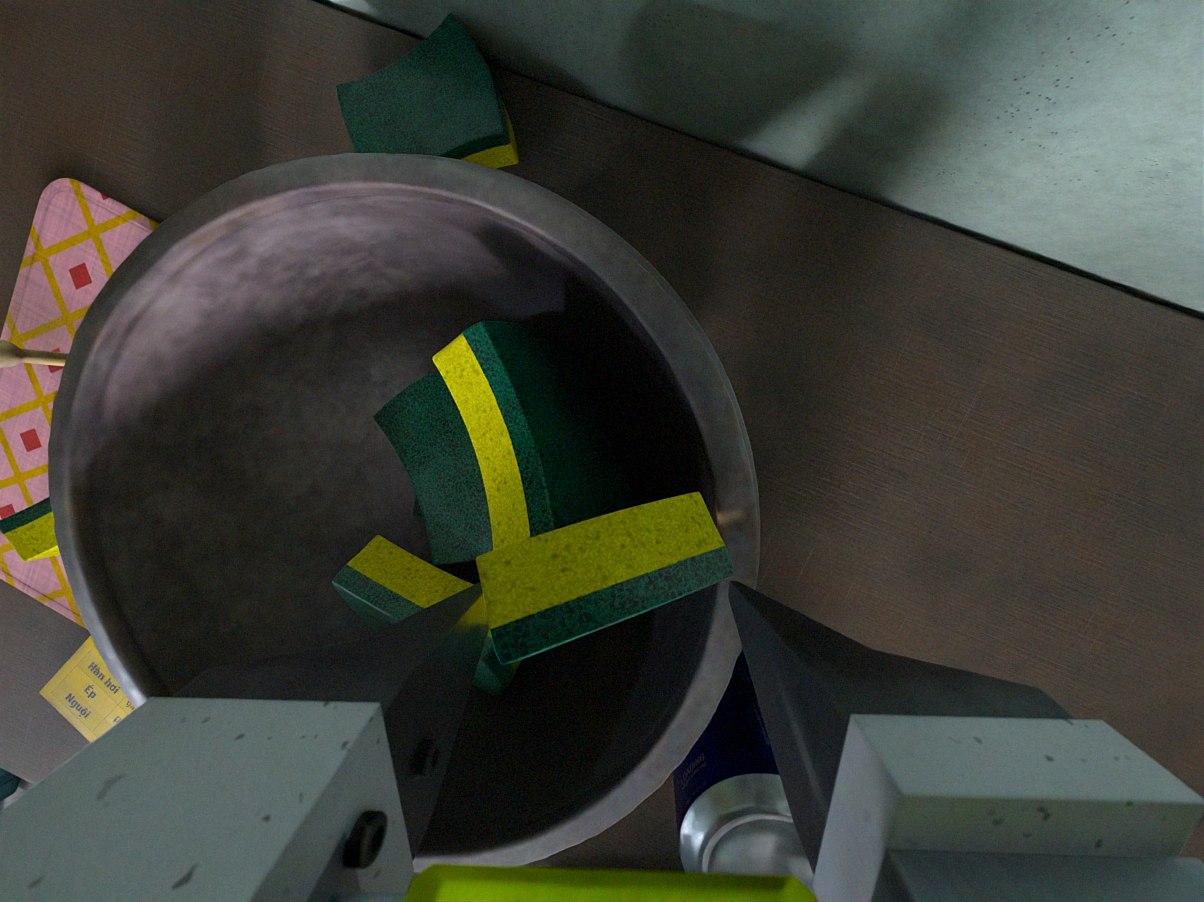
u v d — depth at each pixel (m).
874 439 0.241
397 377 0.228
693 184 0.237
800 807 0.075
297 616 0.216
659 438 0.187
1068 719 0.062
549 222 0.125
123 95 0.265
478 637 0.106
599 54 0.209
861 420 0.241
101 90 0.266
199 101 0.261
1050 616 0.242
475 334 0.134
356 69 0.249
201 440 0.187
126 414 0.159
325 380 0.215
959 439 0.237
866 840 0.056
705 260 0.240
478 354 0.136
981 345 0.230
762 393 0.245
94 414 0.150
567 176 0.243
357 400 0.227
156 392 0.165
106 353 0.144
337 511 0.237
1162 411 0.225
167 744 0.055
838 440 0.243
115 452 0.160
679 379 0.125
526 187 0.127
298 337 0.194
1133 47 0.127
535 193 0.126
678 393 0.139
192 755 0.054
